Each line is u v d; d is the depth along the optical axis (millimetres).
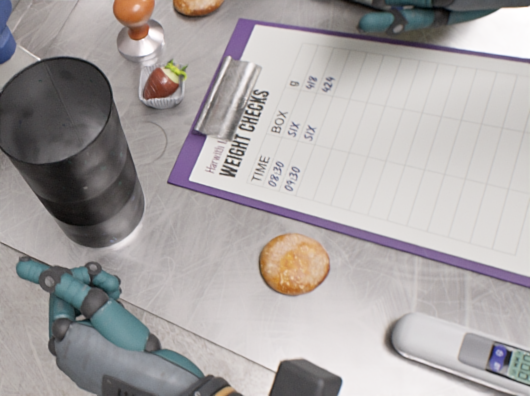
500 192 469
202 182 562
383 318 465
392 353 453
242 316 503
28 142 508
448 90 517
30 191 632
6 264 532
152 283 542
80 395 460
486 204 469
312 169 530
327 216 508
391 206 494
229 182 553
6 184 646
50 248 594
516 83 500
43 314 499
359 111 537
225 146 569
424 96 523
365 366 456
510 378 392
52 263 587
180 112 608
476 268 455
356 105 541
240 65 594
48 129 521
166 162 589
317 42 582
